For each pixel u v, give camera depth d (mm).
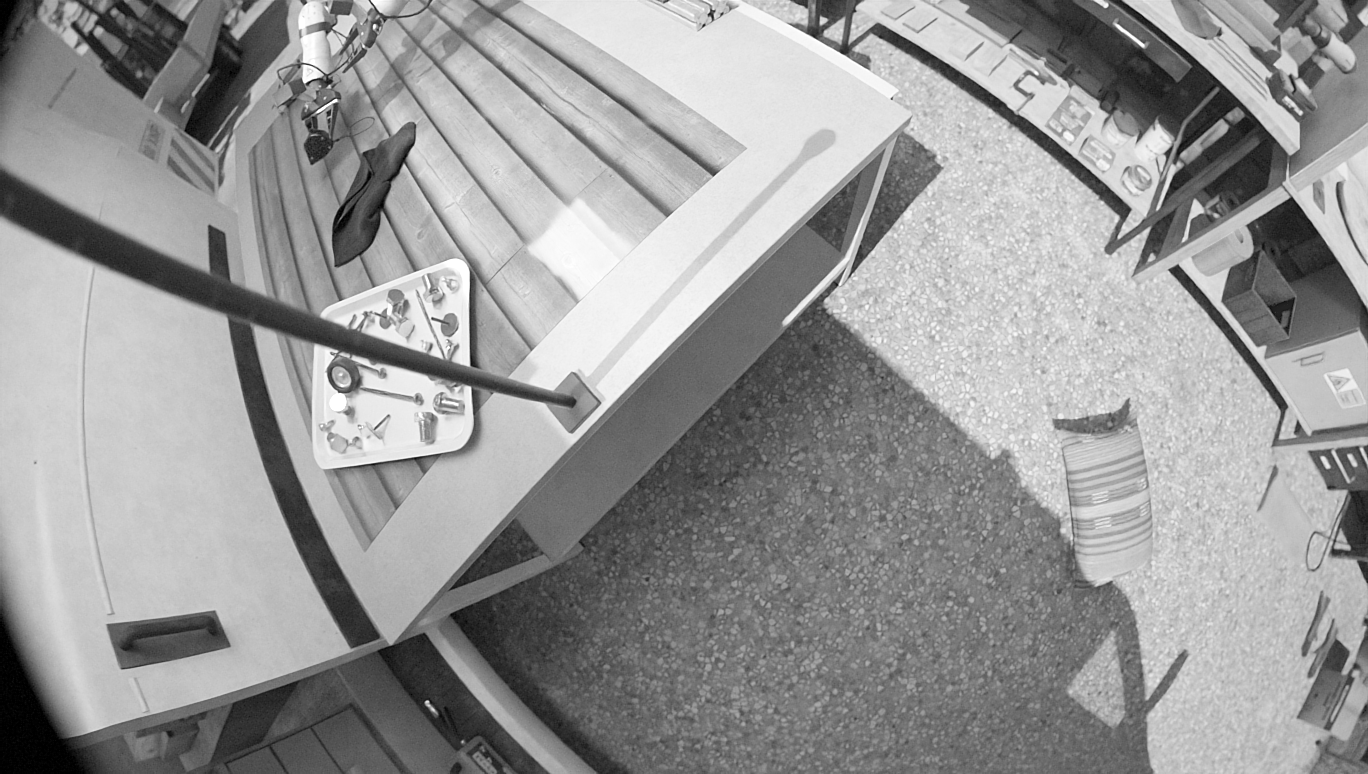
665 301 590
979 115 1593
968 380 1324
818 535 1222
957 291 1401
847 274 1339
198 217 747
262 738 489
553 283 603
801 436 1300
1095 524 1066
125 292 353
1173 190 1496
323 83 611
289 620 411
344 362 536
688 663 1123
